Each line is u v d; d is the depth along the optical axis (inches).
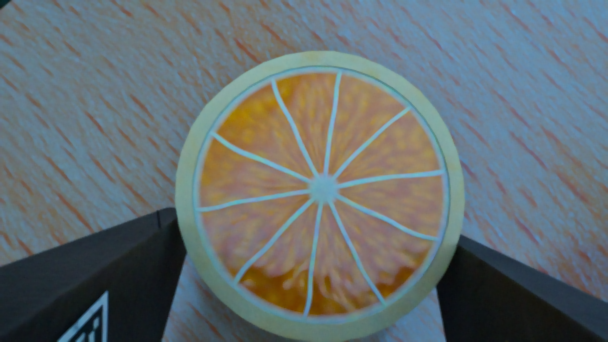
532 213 5.71
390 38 5.97
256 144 4.20
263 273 4.02
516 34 6.11
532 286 2.97
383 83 4.39
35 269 2.38
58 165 5.41
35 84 5.56
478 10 6.13
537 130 5.90
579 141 5.91
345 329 3.97
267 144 4.21
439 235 4.18
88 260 2.61
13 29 5.65
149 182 5.45
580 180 5.82
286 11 5.94
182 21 5.82
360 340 5.31
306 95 4.32
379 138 4.29
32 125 5.47
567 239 5.68
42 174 5.38
